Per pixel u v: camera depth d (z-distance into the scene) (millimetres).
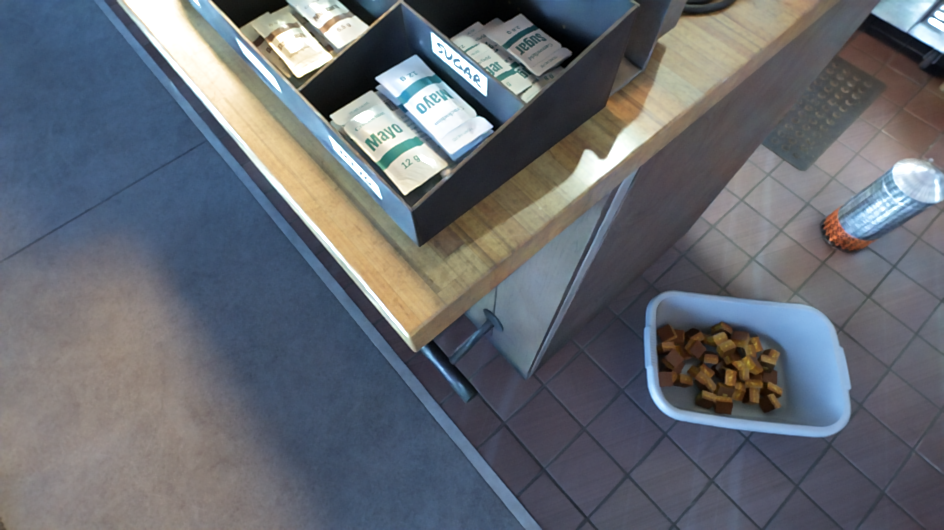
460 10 414
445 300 345
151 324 1454
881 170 1680
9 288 1504
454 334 1438
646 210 697
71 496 1260
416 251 361
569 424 1331
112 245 1566
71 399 1363
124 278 1517
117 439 1318
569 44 402
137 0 477
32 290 1501
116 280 1514
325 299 1486
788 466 1285
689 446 1306
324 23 403
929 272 1517
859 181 1660
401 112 376
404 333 337
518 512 1240
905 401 1354
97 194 1647
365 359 1408
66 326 1452
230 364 1403
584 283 791
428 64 392
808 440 1312
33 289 1502
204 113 1794
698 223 1593
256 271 1526
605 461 1291
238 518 1237
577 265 647
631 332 1439
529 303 897
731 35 454
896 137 1738
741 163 1183
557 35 406
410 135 361
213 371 1394
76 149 1727
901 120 1770
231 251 1555
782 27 459
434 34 356
